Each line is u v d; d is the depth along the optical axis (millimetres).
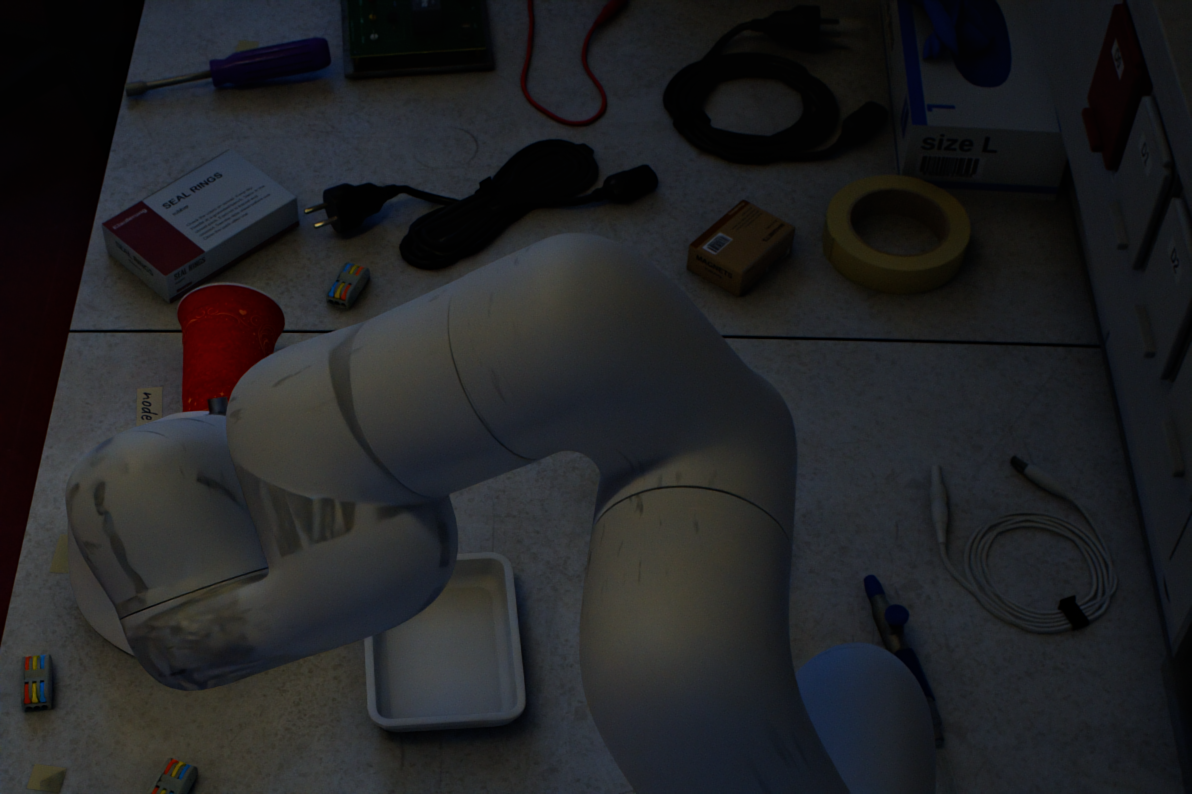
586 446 728
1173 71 604
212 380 1322
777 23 1555
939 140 1423
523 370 698
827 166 1491
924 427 1333
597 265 692
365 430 744
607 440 722
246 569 837
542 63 1584
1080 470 1303
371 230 1479
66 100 3008
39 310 2740
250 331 1341
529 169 1499
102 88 2829
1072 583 1250
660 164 1503
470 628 1256
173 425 837
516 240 1463
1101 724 1187
